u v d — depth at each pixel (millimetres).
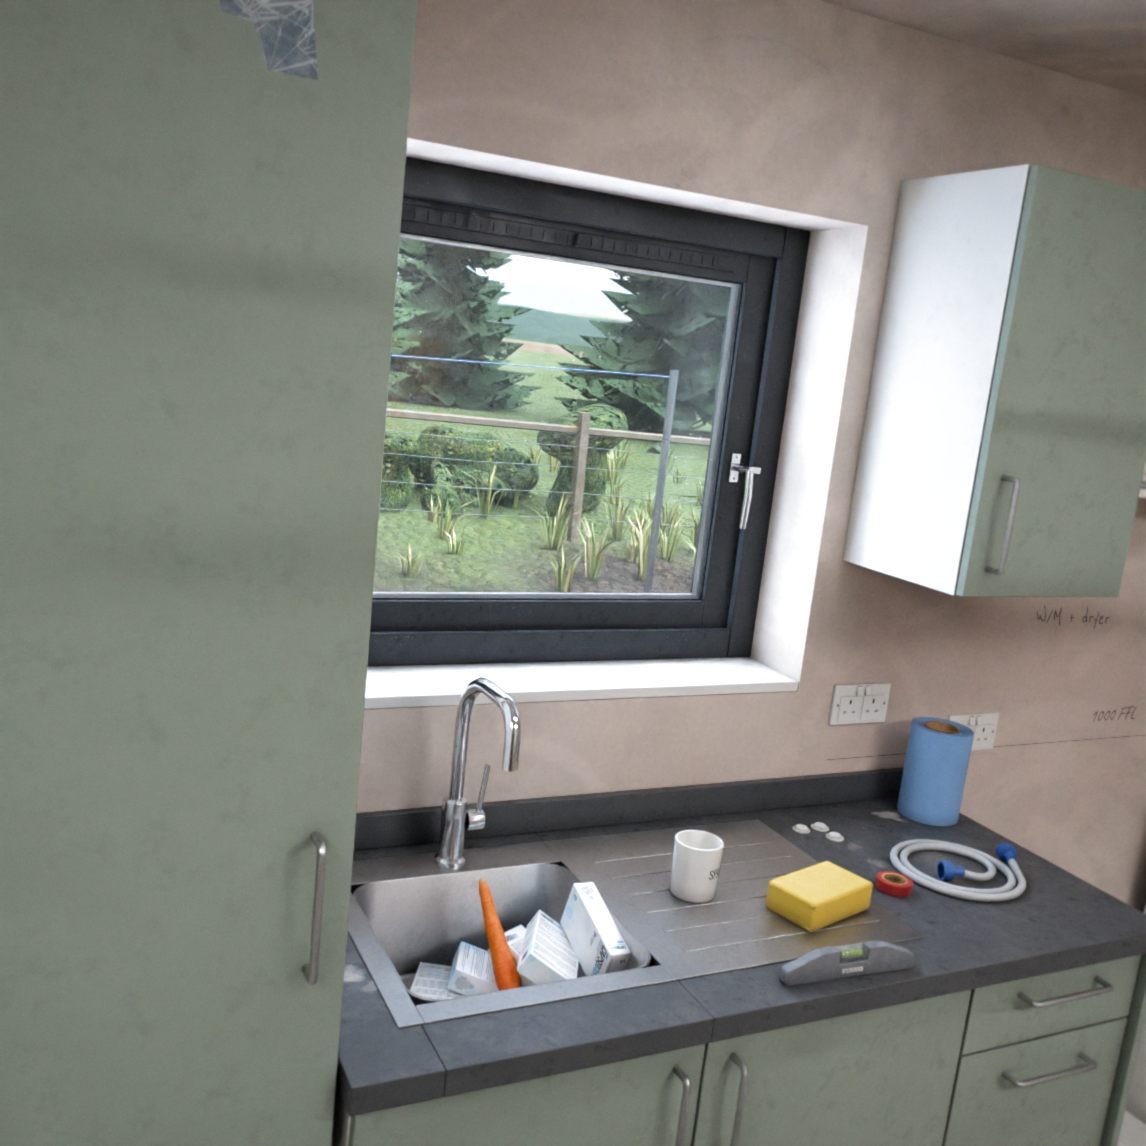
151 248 1043
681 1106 1521
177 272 1057
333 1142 1419
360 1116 1343
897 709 2381
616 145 1837
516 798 2022
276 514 1146
